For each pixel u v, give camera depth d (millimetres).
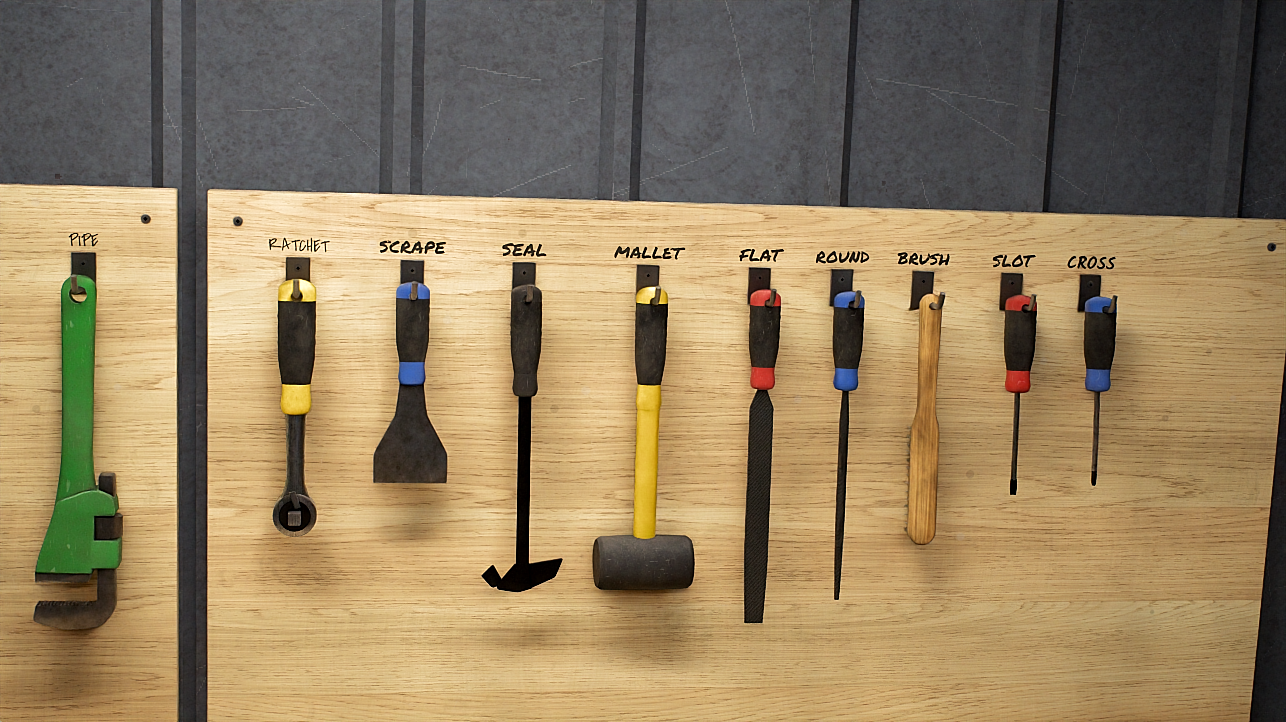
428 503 1927
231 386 1873
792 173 1971
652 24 1920
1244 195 2060
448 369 1906
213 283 1853
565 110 1920
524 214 1892
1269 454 2076
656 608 1987
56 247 1822
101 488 1816
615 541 1908
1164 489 2062
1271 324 2049
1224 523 2081
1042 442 2028
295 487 1846
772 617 2011
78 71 1834
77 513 1808
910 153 1988
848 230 1951
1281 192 2066
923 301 1936
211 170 1872
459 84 1898
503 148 1916
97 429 1858
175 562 1894
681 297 1934
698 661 2006
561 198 1935
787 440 1980
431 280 1888
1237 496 2078
